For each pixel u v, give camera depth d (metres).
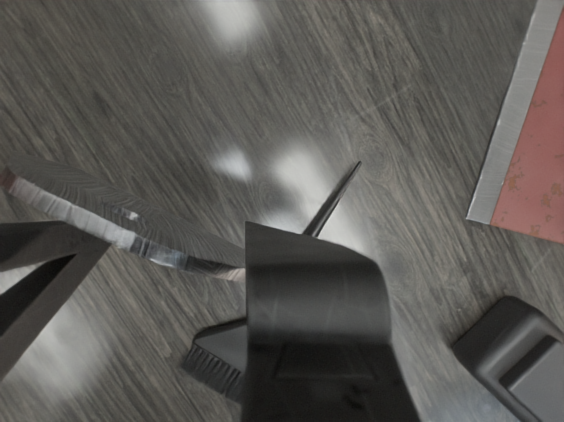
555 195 0.284
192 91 0.268
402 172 0.281
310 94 0.271
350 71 0.270
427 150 0.279
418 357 0.301
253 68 0.268
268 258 0.054
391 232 0.287
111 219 0.093
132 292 0.286
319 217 0.271
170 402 0.299
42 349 0.290
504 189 0.282
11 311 0.087
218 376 0.290
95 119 0.269
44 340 0.289
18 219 0.276
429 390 0.305
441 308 0.296
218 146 0.274
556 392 0.252
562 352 0.248
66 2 0.258
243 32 0.264
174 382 0.297
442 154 0.280
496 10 0.268
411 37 0.268
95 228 0.089
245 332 0.282
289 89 0.270
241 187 0.279
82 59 0.263
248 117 0.272
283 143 0.275
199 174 0.276
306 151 0.277
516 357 0.260
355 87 0.272
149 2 0.260
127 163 0.274
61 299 0.100
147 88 0.267
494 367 0.261
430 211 0.286
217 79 0.268
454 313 0.297
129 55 0.264
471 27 0.269
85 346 0.291
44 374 0.293
